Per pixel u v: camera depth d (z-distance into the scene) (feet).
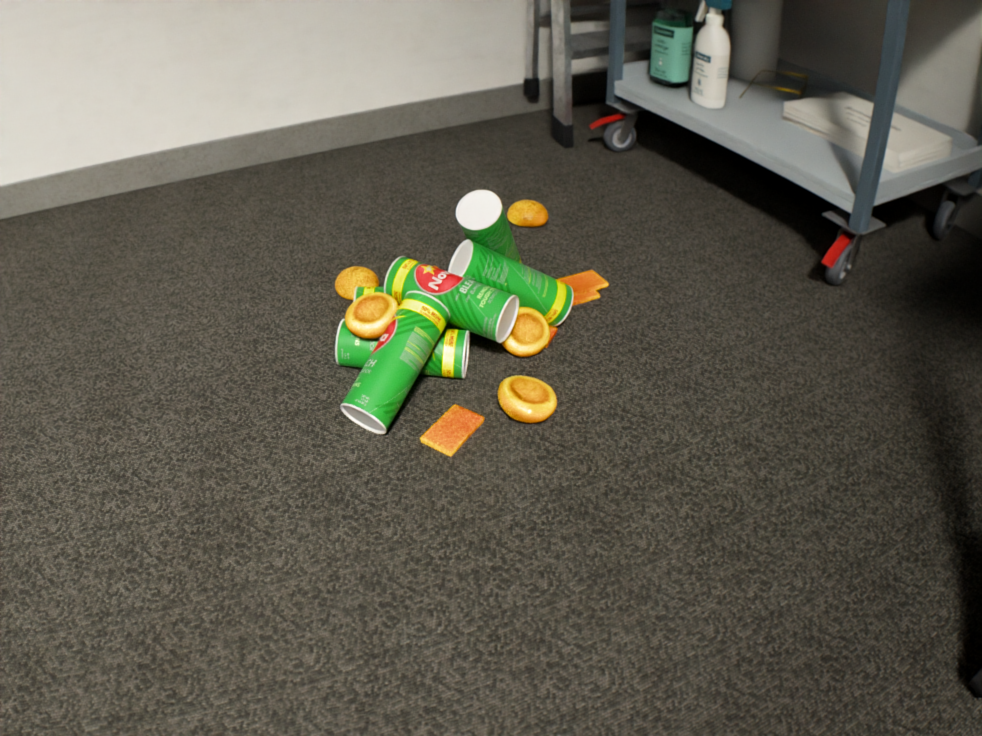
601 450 2.702
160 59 5.312
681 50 4.440
